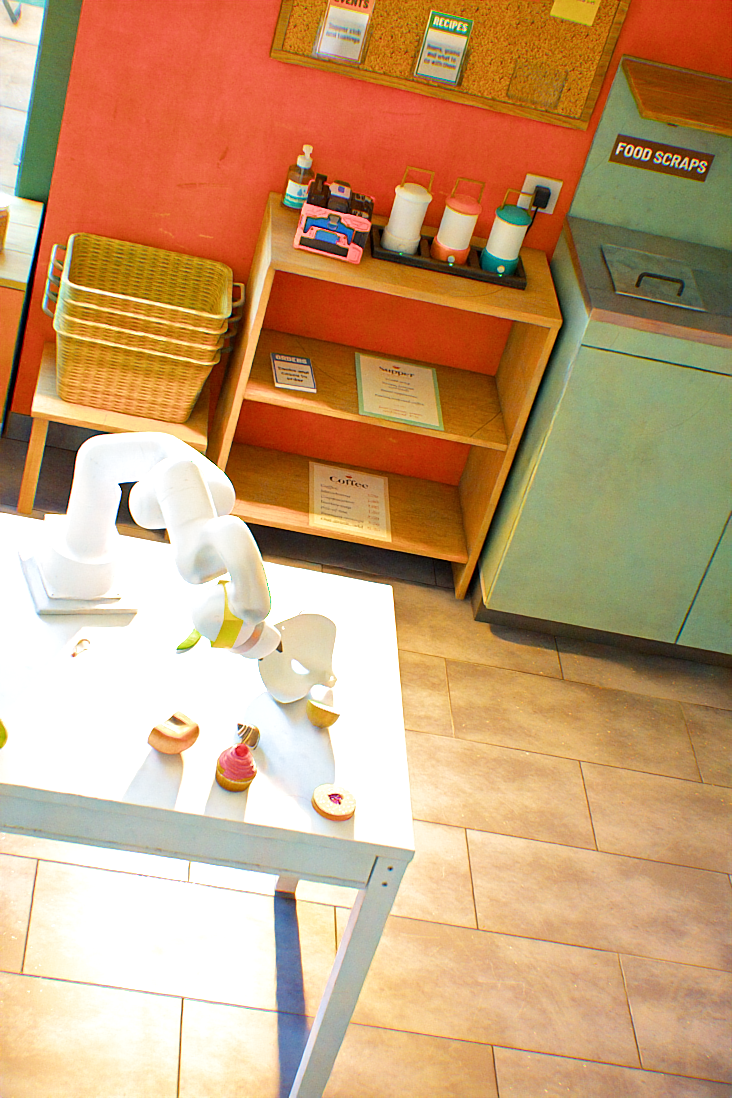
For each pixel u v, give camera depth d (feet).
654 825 14.704
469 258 15.335
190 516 9.794
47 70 16.348
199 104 15.202
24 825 9.906
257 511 16.087
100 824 9.919
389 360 16.341
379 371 16.141
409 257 15.081
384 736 10.750
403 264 15.105
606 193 15.638
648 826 14.677
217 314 15.563
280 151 15.435
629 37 15.020
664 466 15.265
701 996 13.357
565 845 14.263
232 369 15.922
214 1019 12.118
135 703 10.456
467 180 14.973
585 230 15.585
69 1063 11.583
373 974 12.753
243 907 12.948
